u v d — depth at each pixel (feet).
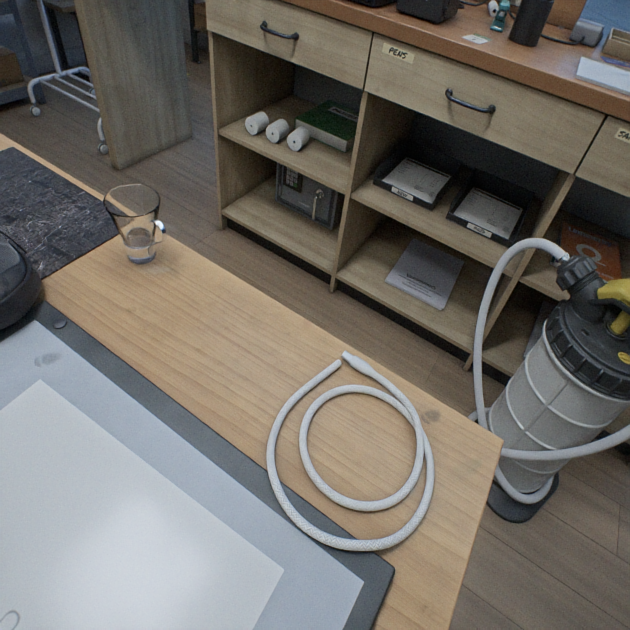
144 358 1.487
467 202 5.270
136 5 6.441
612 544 4.285
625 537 4.353
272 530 1.150
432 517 1.262
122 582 1.022
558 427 3.559
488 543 4.121
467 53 3.493
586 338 3.184
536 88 3.364
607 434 5.000
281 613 1.028
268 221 6.465
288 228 6.418
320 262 5.995
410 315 5.545
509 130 3.666
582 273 3.233
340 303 6.029
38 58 9.509
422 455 1.359
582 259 3.263
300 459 1.324
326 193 6.200
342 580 1.094
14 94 8.186
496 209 5.261
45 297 1.604
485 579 3.903
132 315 1.606
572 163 3.537
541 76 3.301
